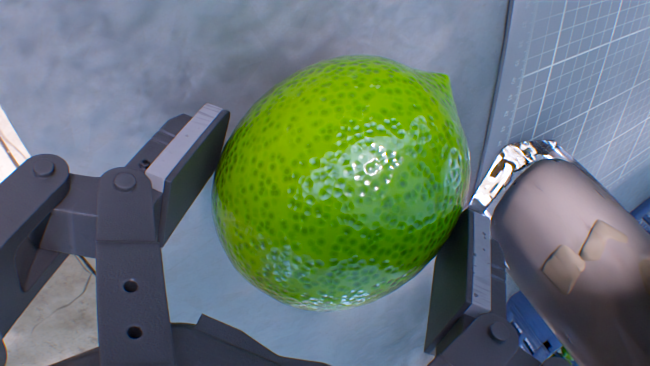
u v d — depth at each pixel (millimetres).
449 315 118
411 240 124
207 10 129
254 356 86
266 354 88
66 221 101
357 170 117
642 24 235
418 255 129
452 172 126
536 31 196
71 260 1284
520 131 246
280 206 121
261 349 88
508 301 463
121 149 146
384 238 121
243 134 132
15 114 119
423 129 122
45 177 97
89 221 102
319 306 136
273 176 121
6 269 86
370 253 122
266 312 256
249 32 140
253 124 130
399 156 119
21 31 105
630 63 258
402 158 119
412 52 176
